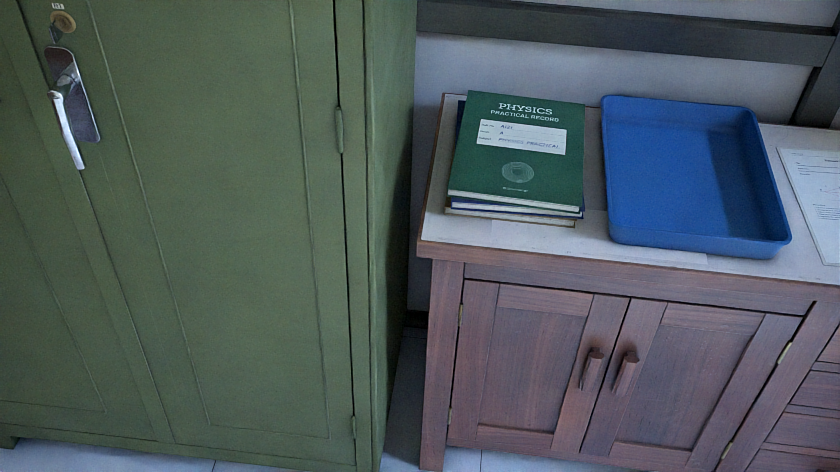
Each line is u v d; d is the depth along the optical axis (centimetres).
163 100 104.0
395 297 163.7
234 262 125.0
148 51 98.9
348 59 96.1
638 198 134.5
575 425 161.3
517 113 141.6
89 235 123.8
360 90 99.1
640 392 152.1
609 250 125.7
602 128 140.2
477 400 159.2
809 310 130.0
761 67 147.8
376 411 150.4
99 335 143.3
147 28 96.6
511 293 135.6
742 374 143.5
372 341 135.1
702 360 143.2
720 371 144.8
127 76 102.0
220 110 104.1
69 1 95.2
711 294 130.4
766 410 149.7
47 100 105.8
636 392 152.2
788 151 145.1
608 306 135.0
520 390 156.3
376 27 95.2
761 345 137.4
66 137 104.1
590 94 156.0
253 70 99.0
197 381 150.0
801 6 138.8
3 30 98.8
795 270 124.1
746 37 141.2
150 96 103.8
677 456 164.8
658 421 158.1
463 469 181.3
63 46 99.9
